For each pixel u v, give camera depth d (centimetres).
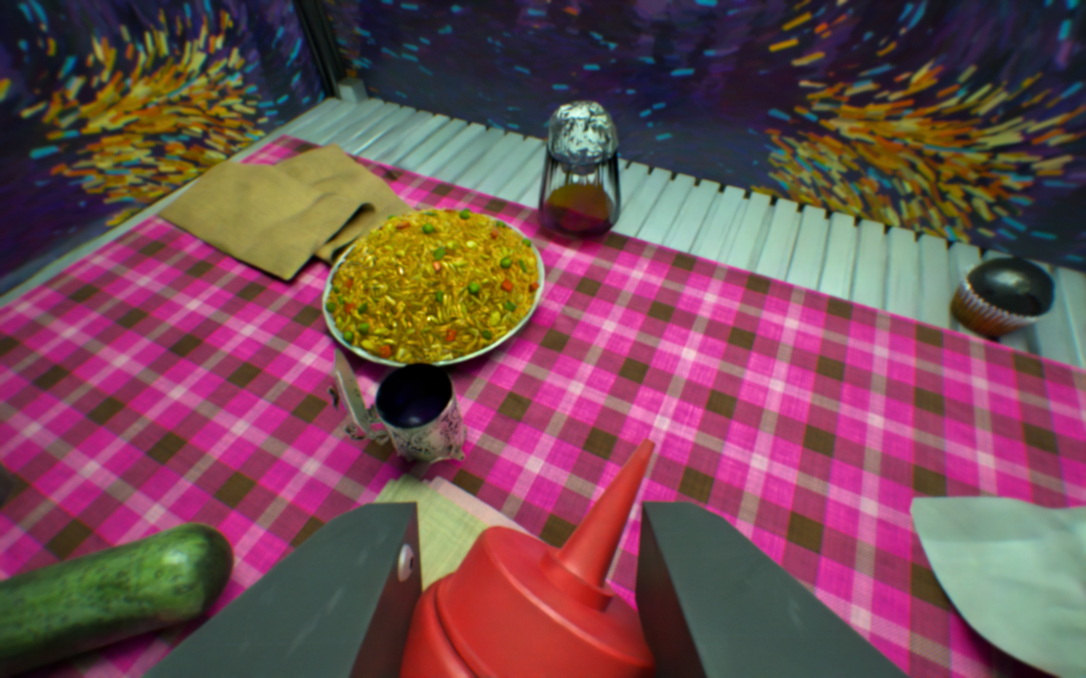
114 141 52.8
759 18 45.5
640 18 50.0
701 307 46.0
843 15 42.6
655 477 35.5
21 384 41.5
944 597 30.2
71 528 33.7
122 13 49.8
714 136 55.3
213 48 58.5
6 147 45.6
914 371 41.1
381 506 9.5
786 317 45.1
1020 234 48.5
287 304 47.1
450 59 63.7
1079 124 40.8
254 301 47.4
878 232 52.8
